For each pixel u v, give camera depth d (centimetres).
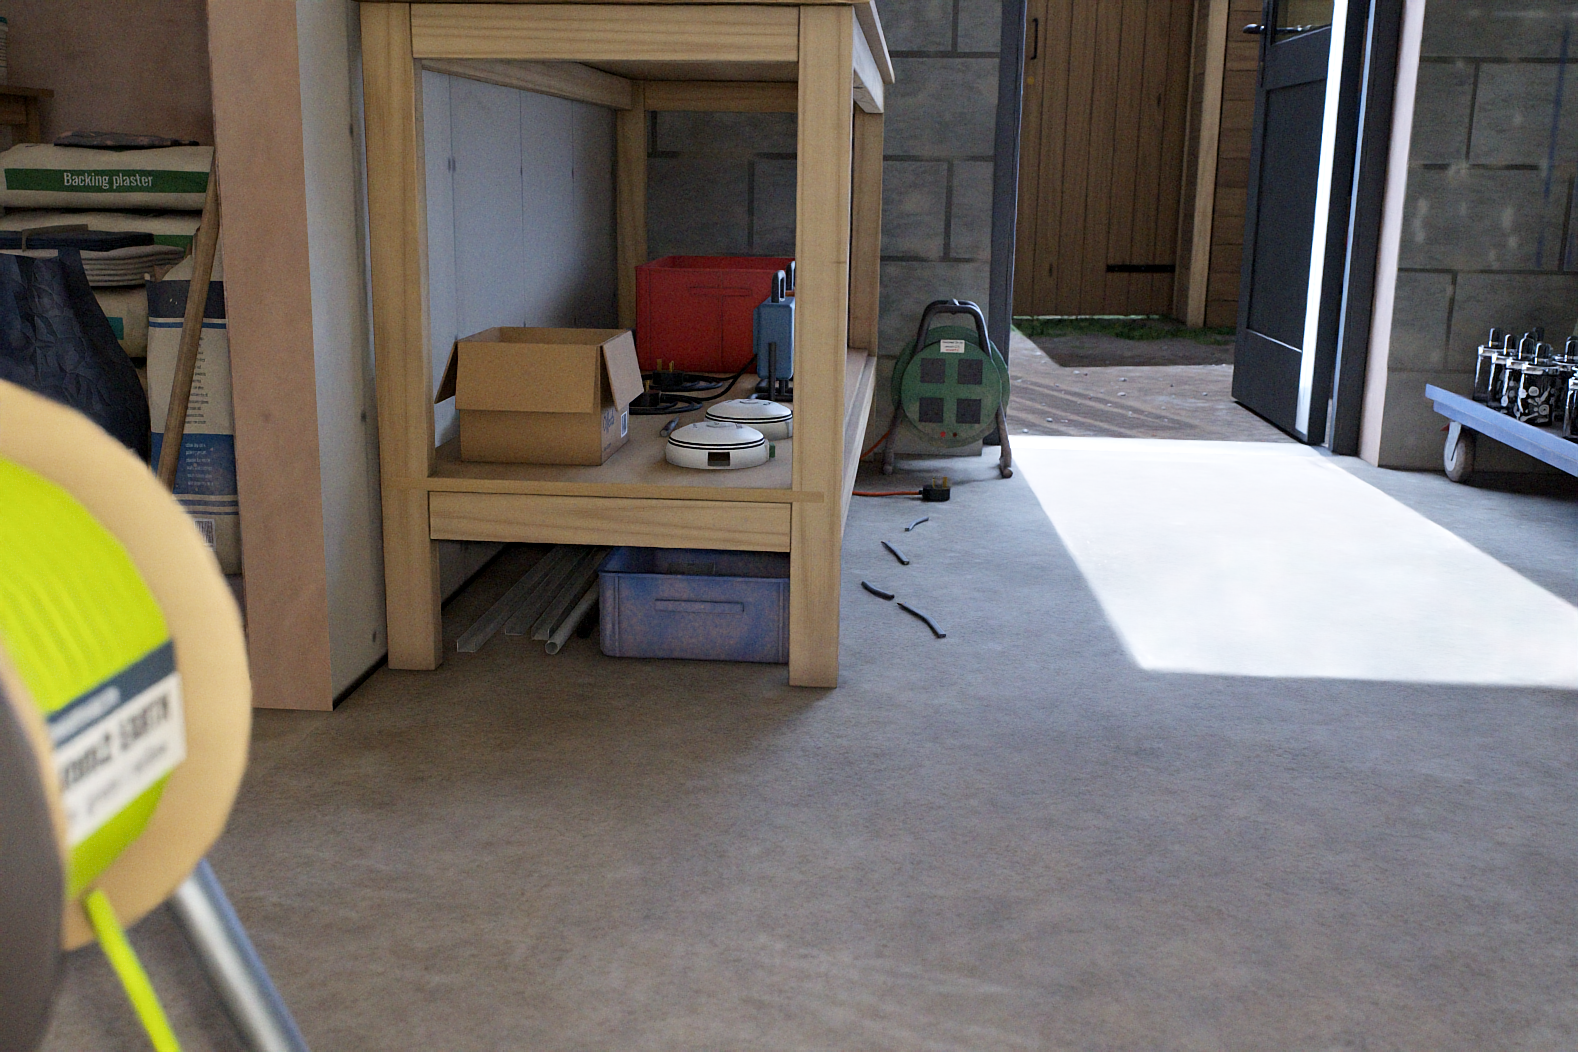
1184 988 124.2
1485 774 170.0
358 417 189.0
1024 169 680.4
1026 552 266.3
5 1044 45.8
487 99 240.4
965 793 162.5
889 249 348.6
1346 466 350.9
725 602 202.0
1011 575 250.9
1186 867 145.9
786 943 130.3
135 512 59.1
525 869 143.3
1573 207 334.0
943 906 137.4
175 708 59.4
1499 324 340.6
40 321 239.7
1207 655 210.6
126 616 57.6
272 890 138.3
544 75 255.8
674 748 173.7
